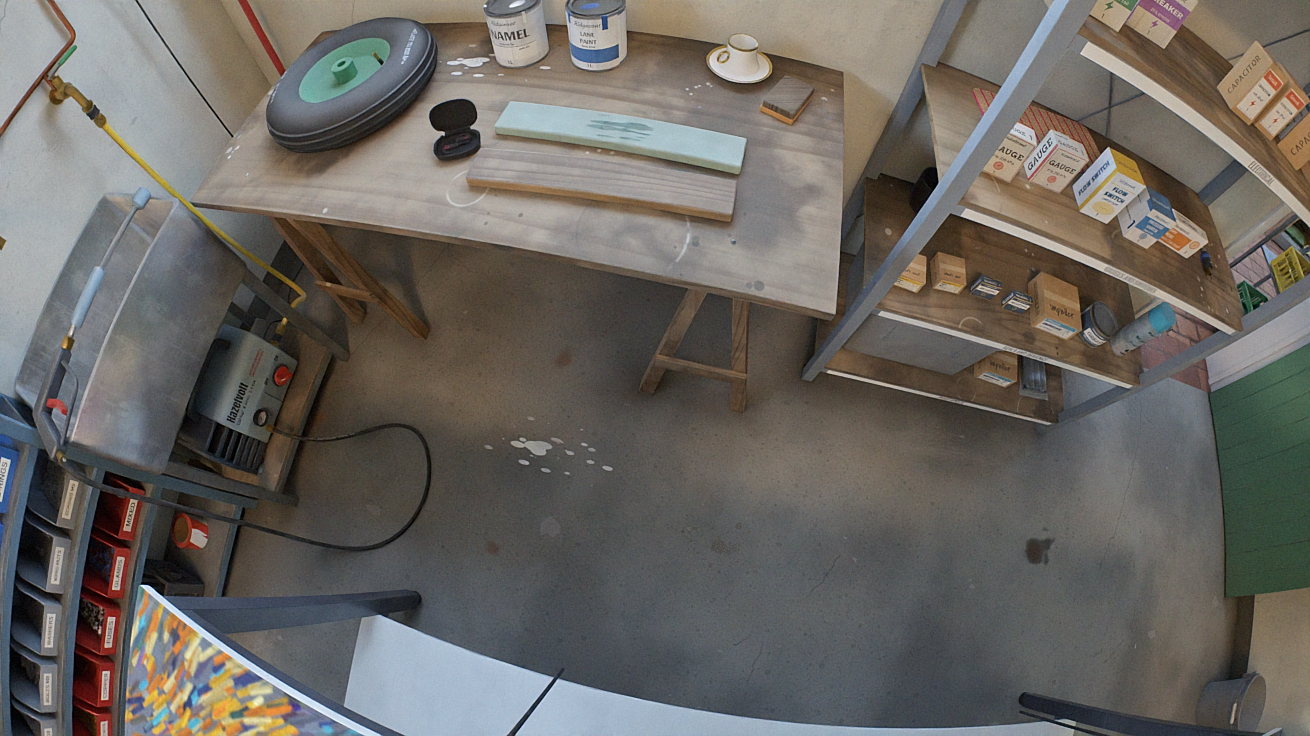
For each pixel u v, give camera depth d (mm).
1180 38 433
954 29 742
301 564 1198
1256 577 987
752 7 837
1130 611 1163
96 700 557
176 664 355
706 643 1185
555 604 1211
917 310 1009
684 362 1145
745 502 1325
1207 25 444
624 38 826
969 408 1435
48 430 468
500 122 780
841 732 900
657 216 733
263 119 840
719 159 755
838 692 1131
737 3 837
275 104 727
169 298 716
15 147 421
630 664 1159
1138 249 672
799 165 783
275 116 718
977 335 1003
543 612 1202
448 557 1242
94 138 644
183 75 851
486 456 1350
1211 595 1144
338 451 1332
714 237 722
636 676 1148
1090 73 686
